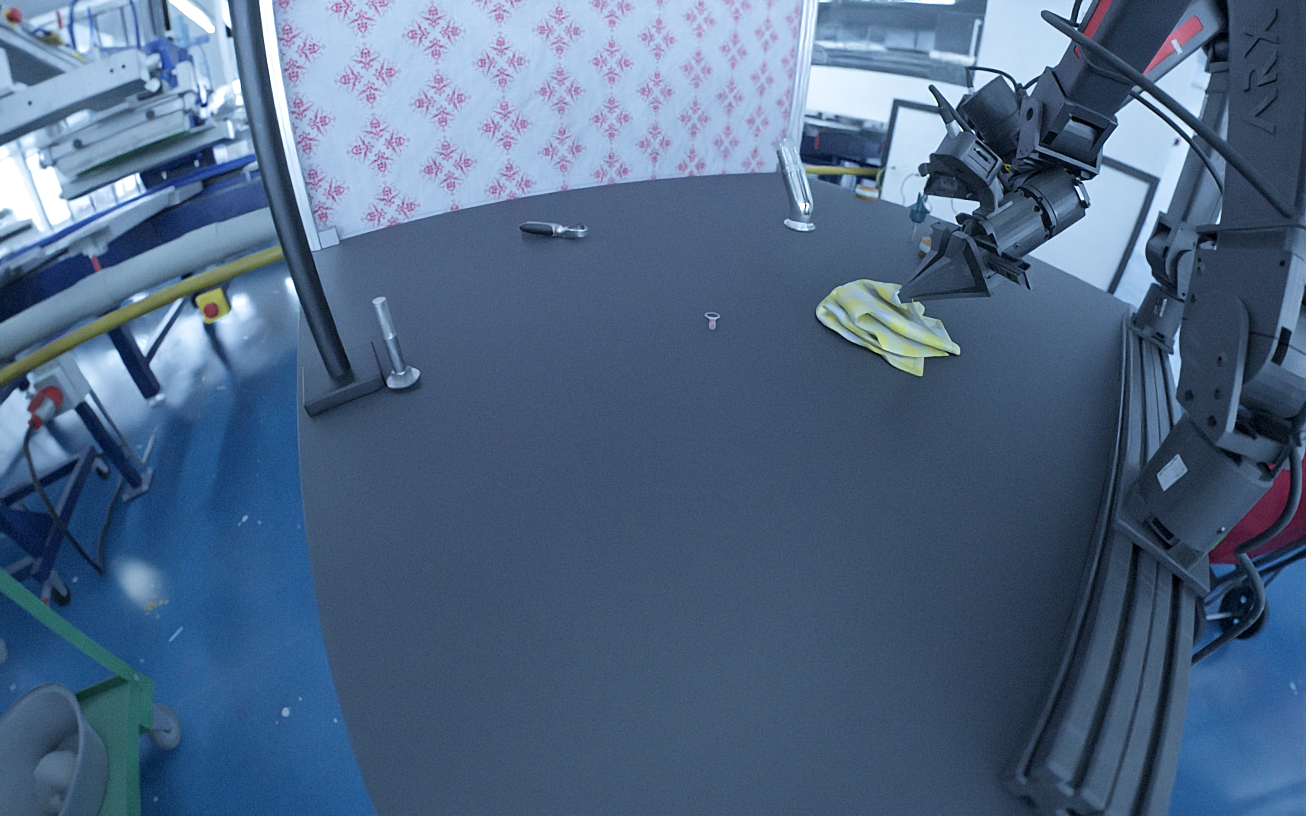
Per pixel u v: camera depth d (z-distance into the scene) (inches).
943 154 11.83
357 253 20.69
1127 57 6.79
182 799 16.88
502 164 27.24
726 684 5.91
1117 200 48.02
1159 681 3.95
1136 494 6.31
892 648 6.23
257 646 28.59
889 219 30.05
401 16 18.03
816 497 8.81
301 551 36.96
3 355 18.65
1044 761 3.68
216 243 31.78
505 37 22.29
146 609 27.83
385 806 4.12
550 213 25.46
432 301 15.55
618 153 32.05
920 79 66.77
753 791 4.70
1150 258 13.83
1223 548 24.26
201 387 57.81
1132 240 48.04
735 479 9.17
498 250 20.00
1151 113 37.26
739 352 13.13
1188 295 5.31
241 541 36.59
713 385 11.75
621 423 10.44
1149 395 10.61
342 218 22.57
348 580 6.75
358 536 7.51
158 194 36.62
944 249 13.85
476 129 24.81
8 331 18.48
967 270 13.39
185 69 32.14
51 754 10.42
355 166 21.46
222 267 32.38
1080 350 15.38
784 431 10.40
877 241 24.42
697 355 12.90
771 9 31.52
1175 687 3.79
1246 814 12.41
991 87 13.35
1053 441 10.38
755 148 40.01
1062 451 10.04
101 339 74.85
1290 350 3.24
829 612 6.81
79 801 9.27
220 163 55.11
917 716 5.32
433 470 8.99
